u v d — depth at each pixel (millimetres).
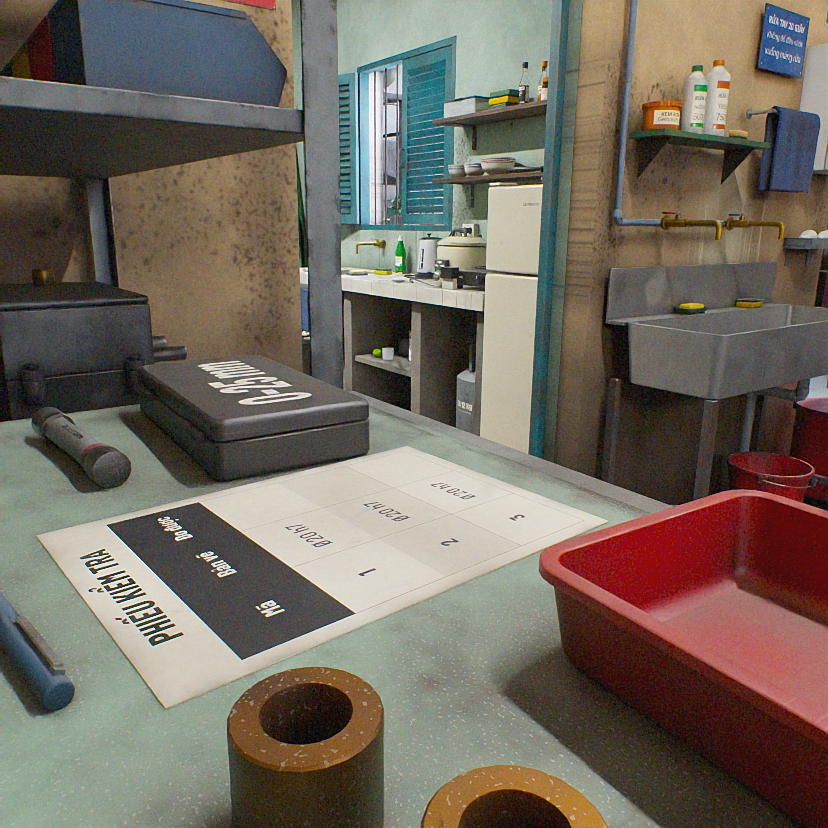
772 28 2432
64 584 269
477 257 3492
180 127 588
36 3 1220
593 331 2261
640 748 187
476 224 3764
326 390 436
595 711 201
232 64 596
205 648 228
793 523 260
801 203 2840
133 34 548
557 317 2329
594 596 194
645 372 2167
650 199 2287
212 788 172
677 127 2078
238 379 465
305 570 280
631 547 239
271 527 320
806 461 2862
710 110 2215
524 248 2731
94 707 201
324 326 670
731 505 268
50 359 651
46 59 633
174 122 560
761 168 2470
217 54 587
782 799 162
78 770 178
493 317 2930
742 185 2572
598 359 2305
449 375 3644
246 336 1575
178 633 236
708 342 1973
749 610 251
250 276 1551
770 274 2756
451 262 3502
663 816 165
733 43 2366
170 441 446
